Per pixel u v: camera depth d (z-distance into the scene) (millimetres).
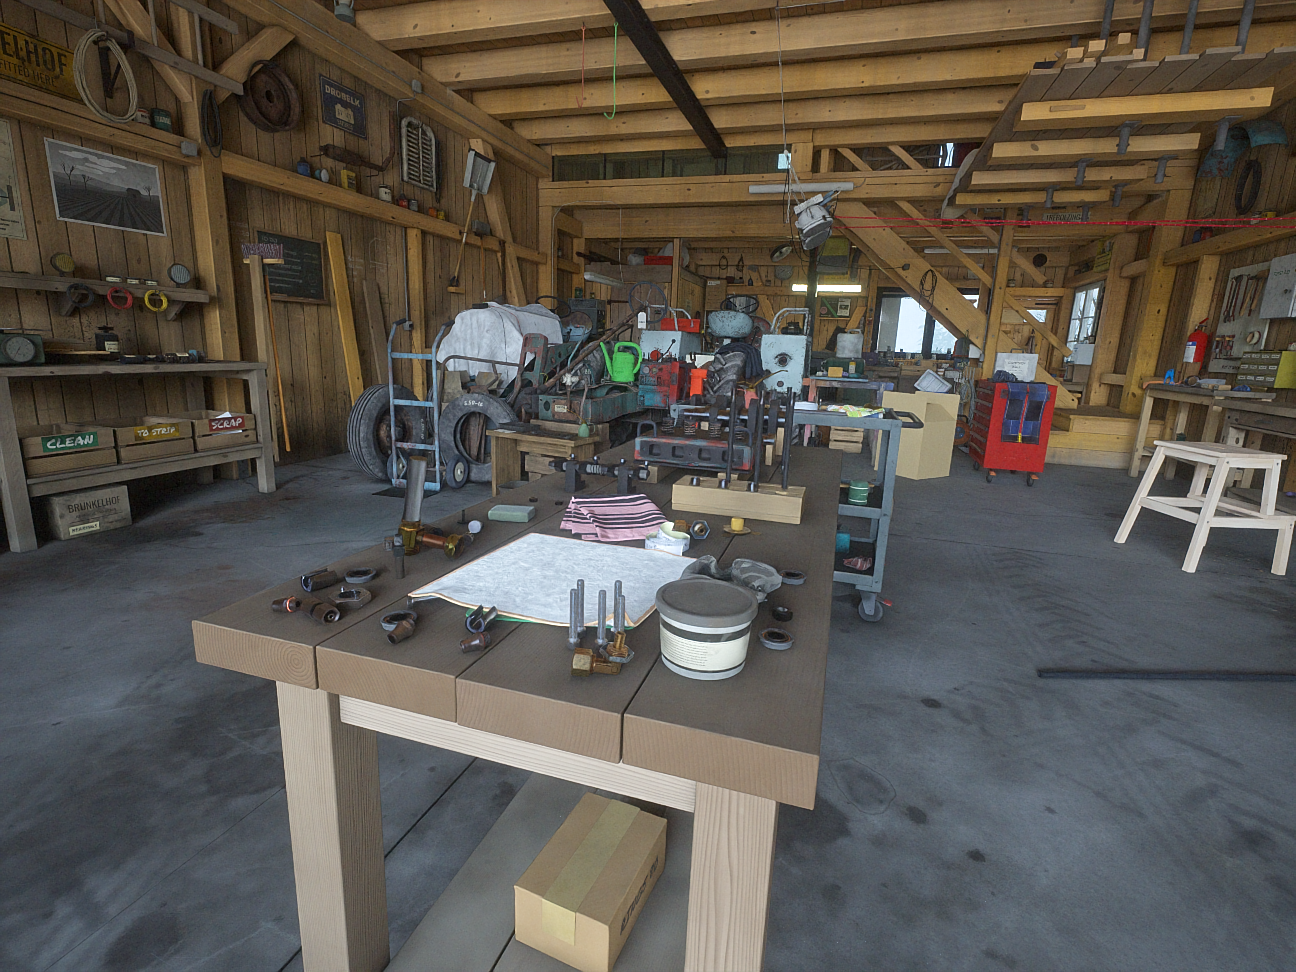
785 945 1166
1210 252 5788
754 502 1052
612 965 803
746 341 7835
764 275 11136
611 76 6415
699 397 2786
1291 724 1957
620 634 544
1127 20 4523
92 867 1273
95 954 1098
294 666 584
